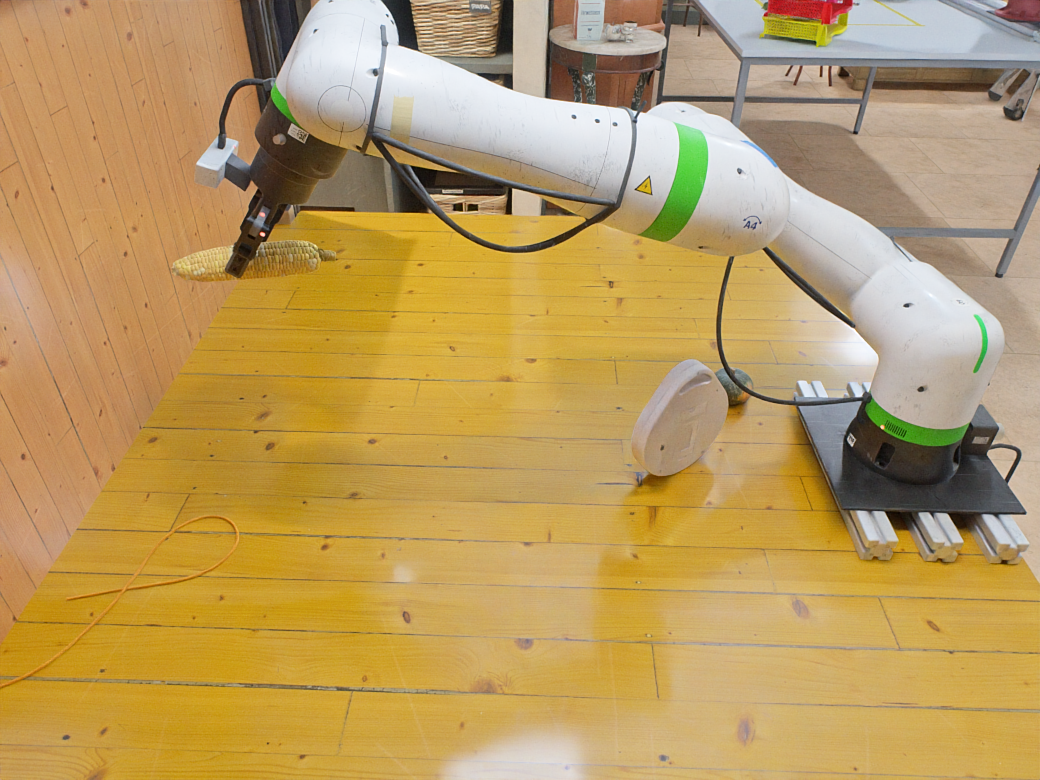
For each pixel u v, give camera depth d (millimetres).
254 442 1217
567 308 1556
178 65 1338
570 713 854
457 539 1058
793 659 911
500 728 839
